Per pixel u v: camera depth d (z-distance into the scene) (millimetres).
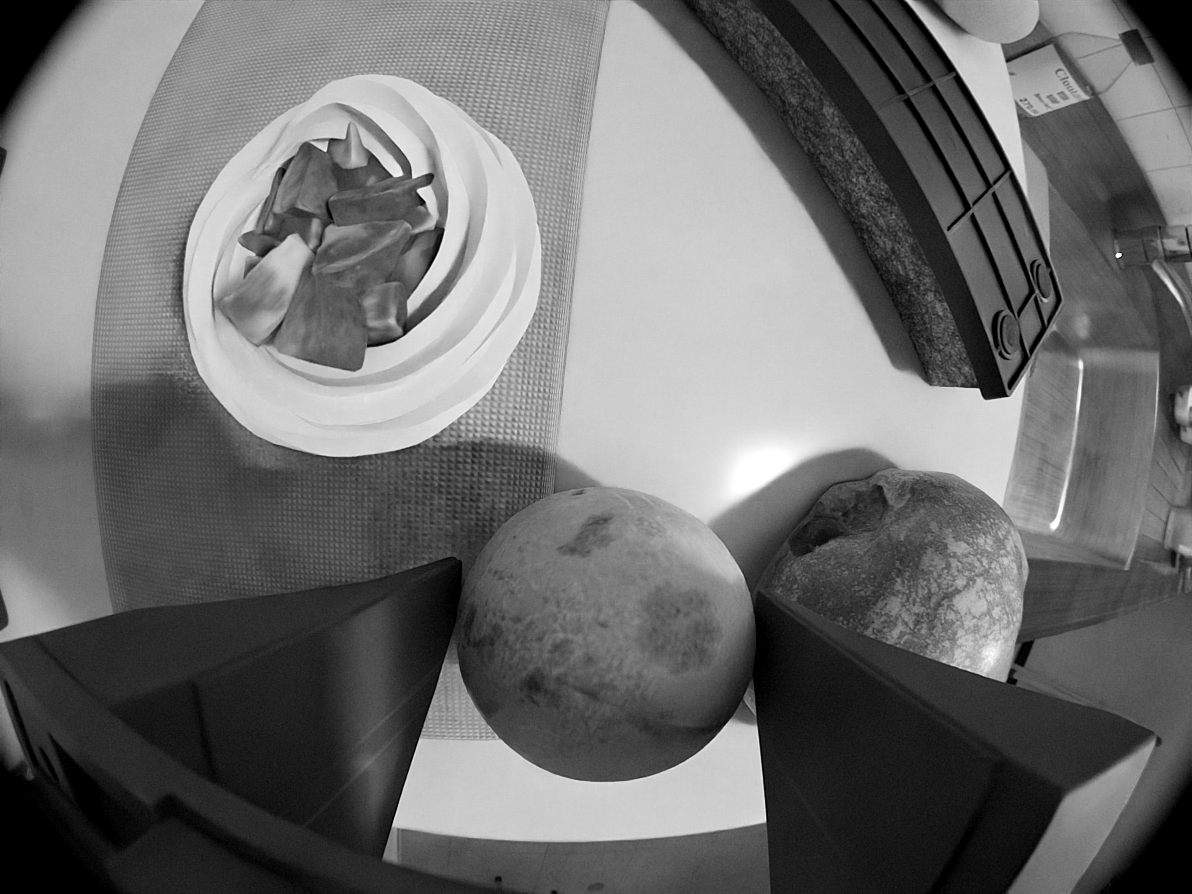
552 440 118
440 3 95
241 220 57
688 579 74
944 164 101
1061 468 578
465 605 82
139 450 90
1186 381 508
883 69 94
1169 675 784
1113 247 335
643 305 120
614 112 113
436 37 97
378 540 108
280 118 58
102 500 87
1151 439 426
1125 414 482
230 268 60
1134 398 464
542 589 72
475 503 114
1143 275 381
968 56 144
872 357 139
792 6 84
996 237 109
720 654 70
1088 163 289
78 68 59
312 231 59
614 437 122
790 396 133
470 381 74
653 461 125
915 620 92
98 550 90
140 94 75
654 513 84
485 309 66
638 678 65
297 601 53
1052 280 119
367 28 91
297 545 104
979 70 146
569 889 1208
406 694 69
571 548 76
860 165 112
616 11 109
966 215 103
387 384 64
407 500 110
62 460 84
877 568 102
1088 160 285
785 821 58
